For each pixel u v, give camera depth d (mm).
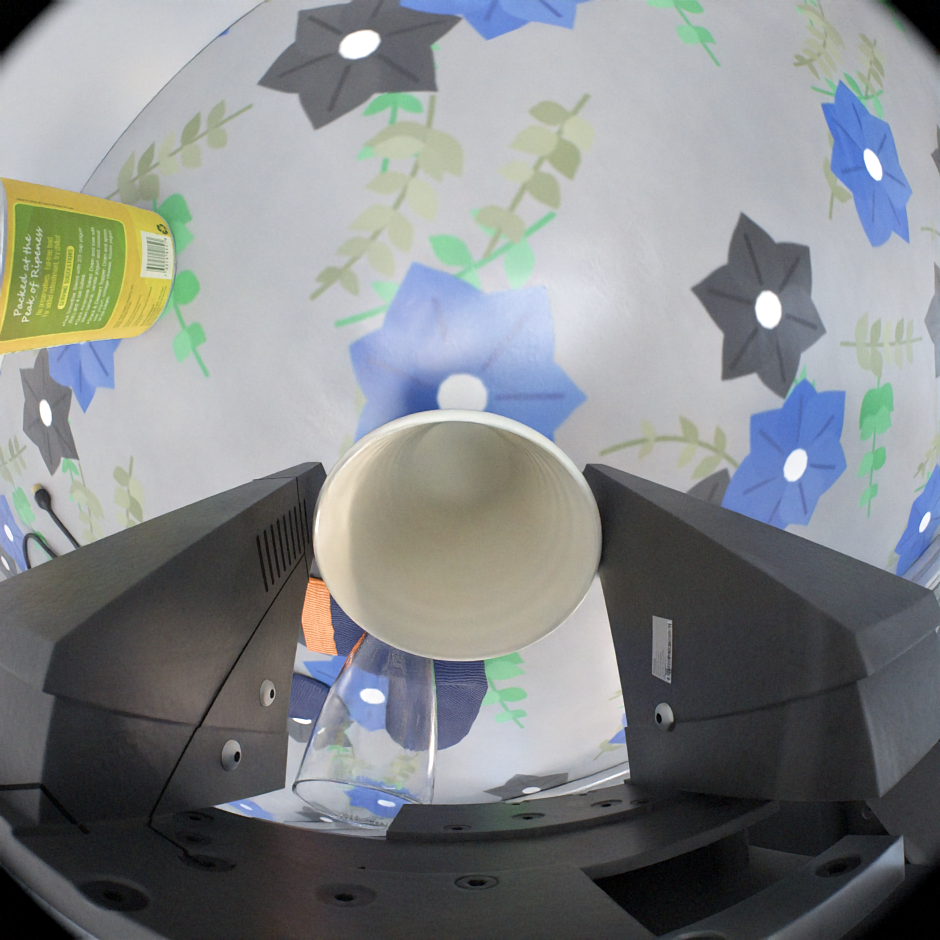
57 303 84
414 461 166
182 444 178
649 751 59
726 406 168
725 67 103
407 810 56
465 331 160
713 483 182
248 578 61
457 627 118
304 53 108
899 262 128
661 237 142
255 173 132
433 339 161
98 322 113
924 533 200
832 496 185
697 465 179
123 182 124
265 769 53
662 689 59
